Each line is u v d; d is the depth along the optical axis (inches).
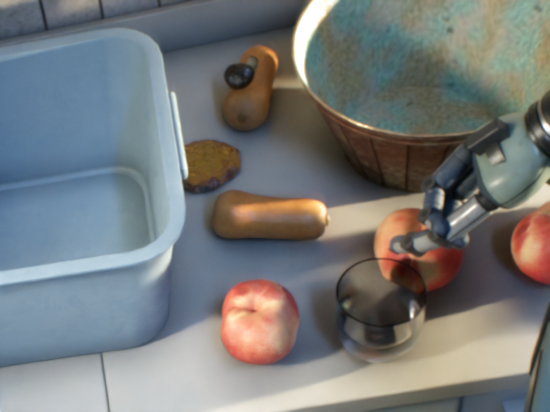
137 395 48.70
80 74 52.32
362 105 56.14
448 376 46.66
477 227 50.79
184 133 57.41
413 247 40.74
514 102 52.38
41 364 50.55
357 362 47.77
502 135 37.69
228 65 59.73
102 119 54.28
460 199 40.90
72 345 49.36
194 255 52.67
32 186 56.85
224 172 54.84
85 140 55.19
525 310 47.88
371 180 53.35
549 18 50.36
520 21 51.83
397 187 52.53
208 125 57.44
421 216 40.19
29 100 53.30
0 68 51.92
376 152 49.32
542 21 50.75
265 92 55.75
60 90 52.94
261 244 52.36
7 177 56.76
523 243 46.95
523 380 46.65
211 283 51.54
